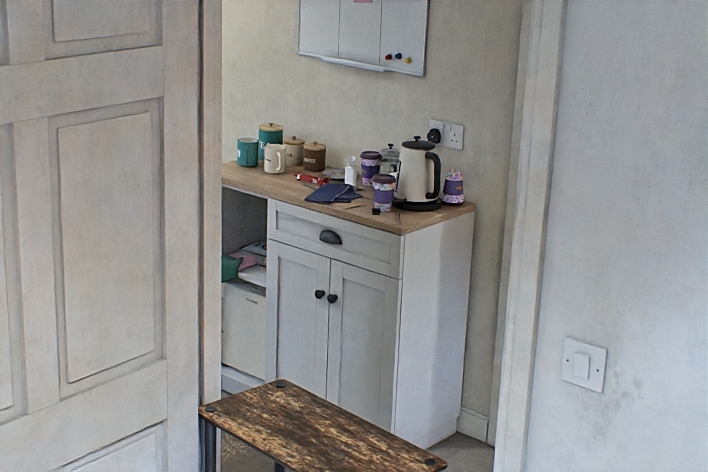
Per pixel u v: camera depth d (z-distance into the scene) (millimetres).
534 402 2261
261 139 4661
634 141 2007
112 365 2646
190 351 2828
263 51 4765
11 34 2239
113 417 2676
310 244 4208
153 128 2594
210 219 2851
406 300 4032
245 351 4666
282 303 4379
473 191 4238
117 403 2676
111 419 2673
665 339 2050
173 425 2839
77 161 2438
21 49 2264
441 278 4165
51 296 2457
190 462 2918
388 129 4431
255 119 4878
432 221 4034
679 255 1998
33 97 2310
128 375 2684
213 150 2822
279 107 4774
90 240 2513
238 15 4813
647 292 2053
